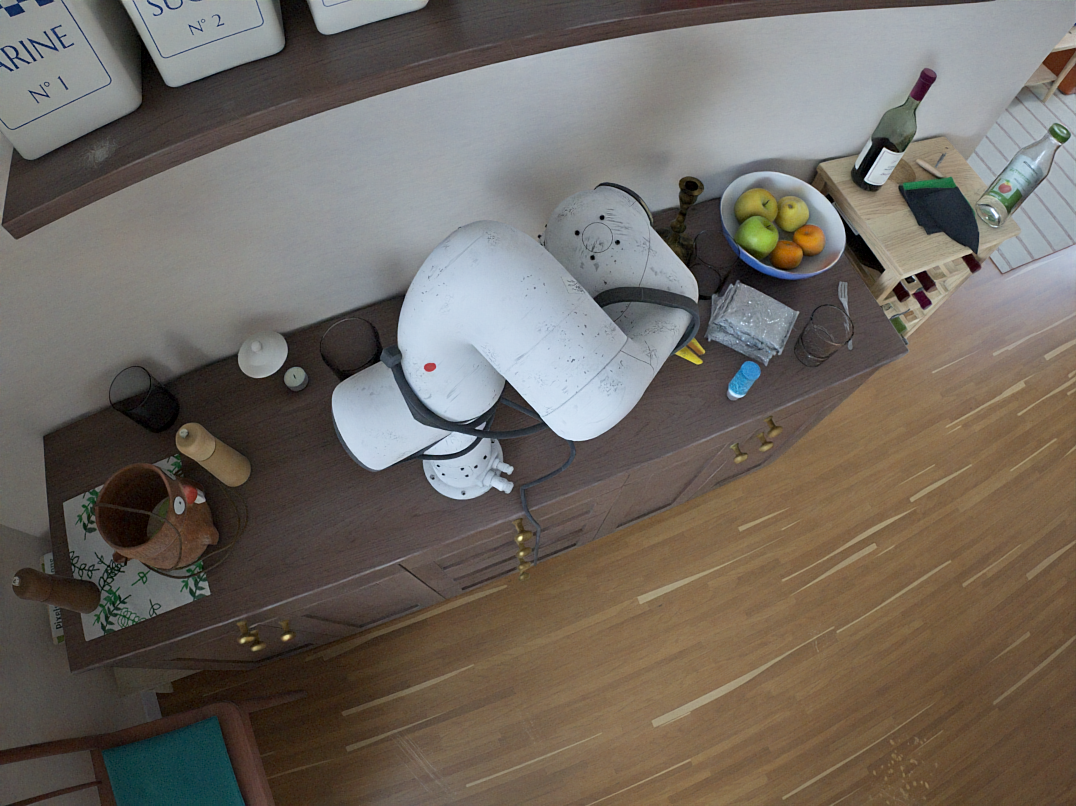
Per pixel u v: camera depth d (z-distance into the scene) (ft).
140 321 2.826
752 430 3.690
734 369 3.344
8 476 3.382
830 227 3.519
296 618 3.483
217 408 3.225
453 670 5.269
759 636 5.386
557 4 1.607
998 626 5.335
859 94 3.380
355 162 2.568
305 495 3.042
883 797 4.734
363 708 5.116
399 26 1.561
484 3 1.607
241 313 3.133
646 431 3.195
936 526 5.779
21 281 2.227
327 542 2.949
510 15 1.580
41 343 2.597
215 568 2.882
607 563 5.662
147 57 1.558
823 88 3.225
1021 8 3.016
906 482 5.972
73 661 2.650
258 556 2.913
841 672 5.231
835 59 3.014
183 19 1.301
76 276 2.375
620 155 3.205
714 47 2.687
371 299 3.511
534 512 3.285
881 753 4.905
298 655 5.283
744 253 3.325
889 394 6.377
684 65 2.741
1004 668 5.158
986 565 5.597
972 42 3.190
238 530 2.940
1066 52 8.599
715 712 5.121
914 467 6.039
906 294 3.874
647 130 3.094
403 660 5.295
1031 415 6.294
